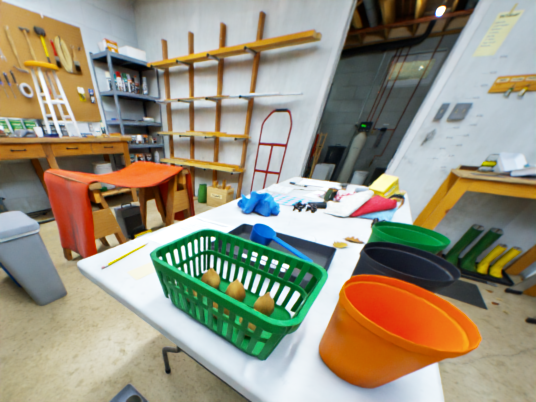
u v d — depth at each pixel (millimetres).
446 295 1637
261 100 2496
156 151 3732
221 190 3121
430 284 276
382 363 224
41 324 1287
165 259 360
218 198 3227
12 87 2314
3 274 1702
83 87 2797
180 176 1931
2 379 1003
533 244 1800
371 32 3660
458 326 221
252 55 2336
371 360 231
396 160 2047
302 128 2388
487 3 1414
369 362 234
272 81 2342
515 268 1895
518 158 1575
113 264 503
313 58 2056
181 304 366
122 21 2844
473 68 1567
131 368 1068
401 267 371
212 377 1041
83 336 1222
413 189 2082
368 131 4196
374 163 4554
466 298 1612
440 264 324
